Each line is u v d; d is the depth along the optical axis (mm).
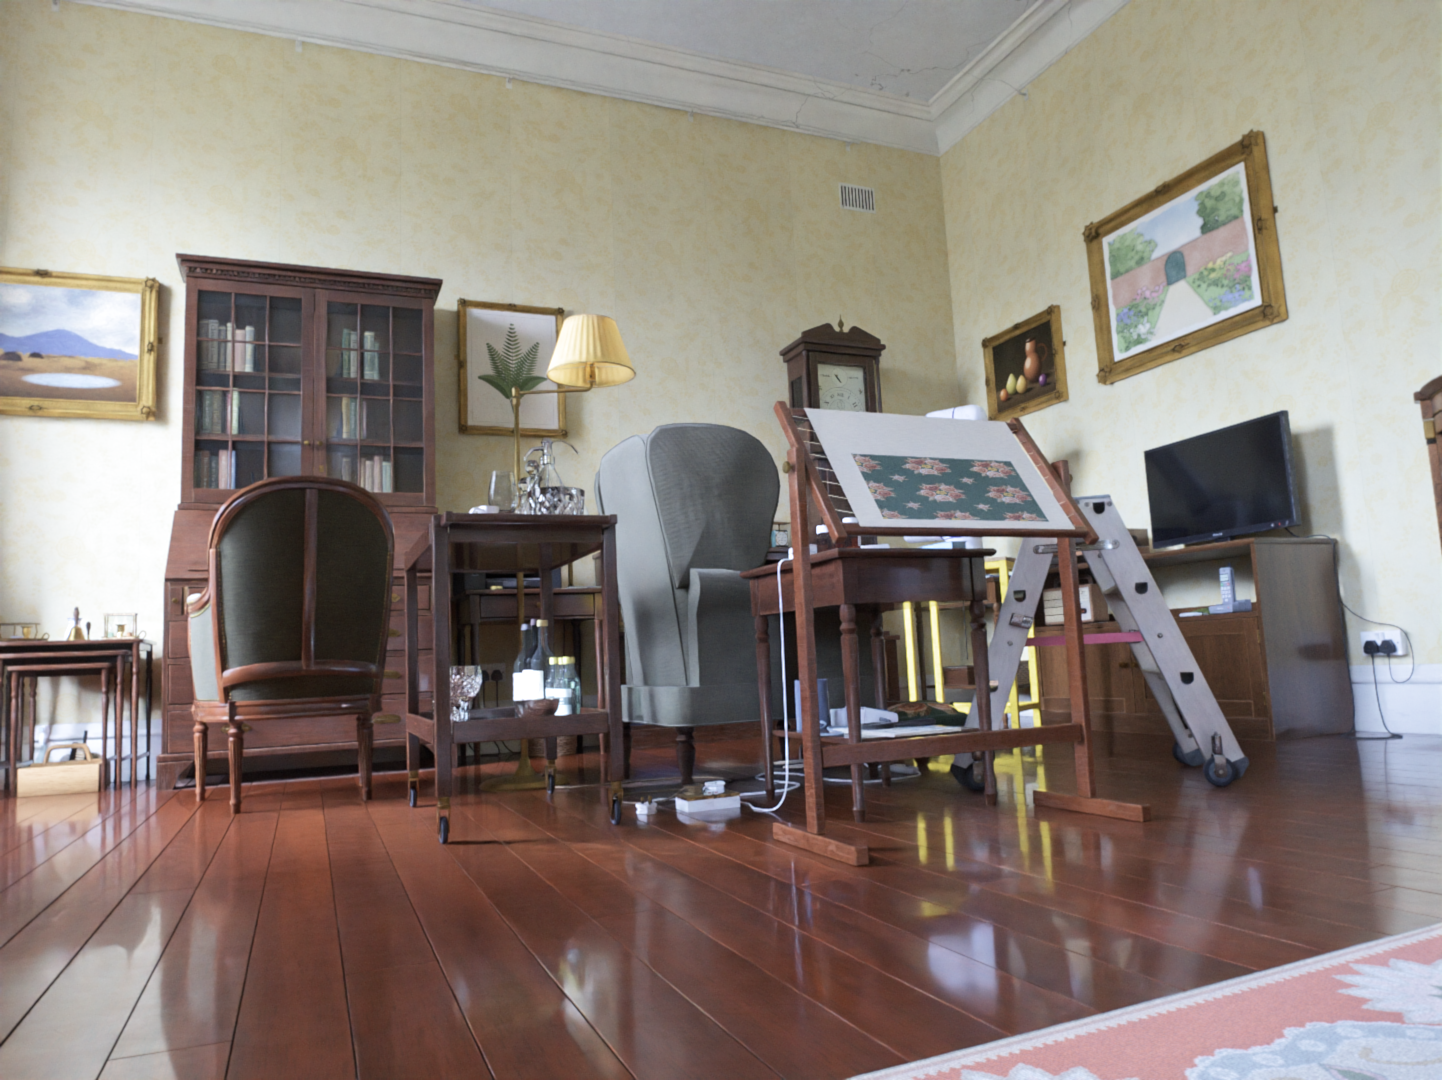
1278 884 1457
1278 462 3651
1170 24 4376
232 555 2805
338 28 4617
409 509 4214
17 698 3475
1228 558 4113
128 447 4071
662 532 2811
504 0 4686
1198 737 2499
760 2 4797
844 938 1306
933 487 2060
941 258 5913
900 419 2200
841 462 2023
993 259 5539
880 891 1556
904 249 5810
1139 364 4488
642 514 2912
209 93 4369
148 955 1357
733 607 2789
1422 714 3350
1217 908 1348
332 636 2918
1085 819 2090
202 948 1385
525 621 4344
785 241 5486
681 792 2858
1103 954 1178
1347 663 3547
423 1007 1107
